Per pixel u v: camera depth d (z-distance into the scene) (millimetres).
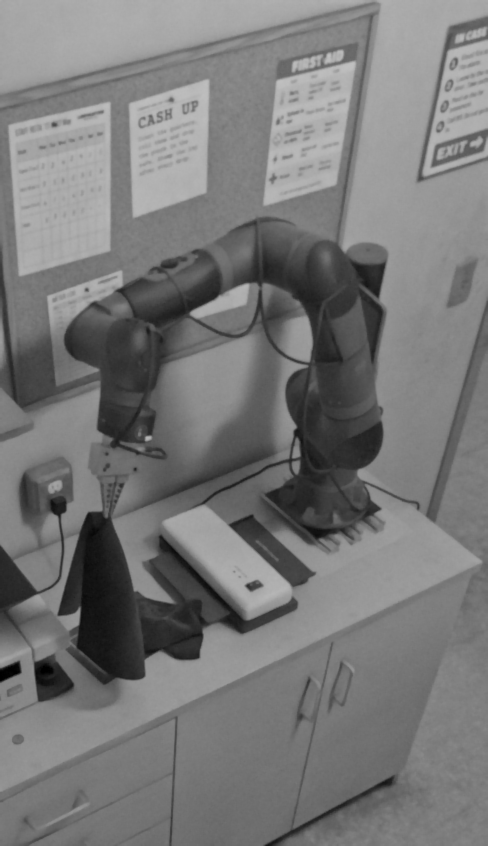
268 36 1802
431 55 2026
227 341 2264
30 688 2035
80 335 1637
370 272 1931
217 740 2243
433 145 2179
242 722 2245
